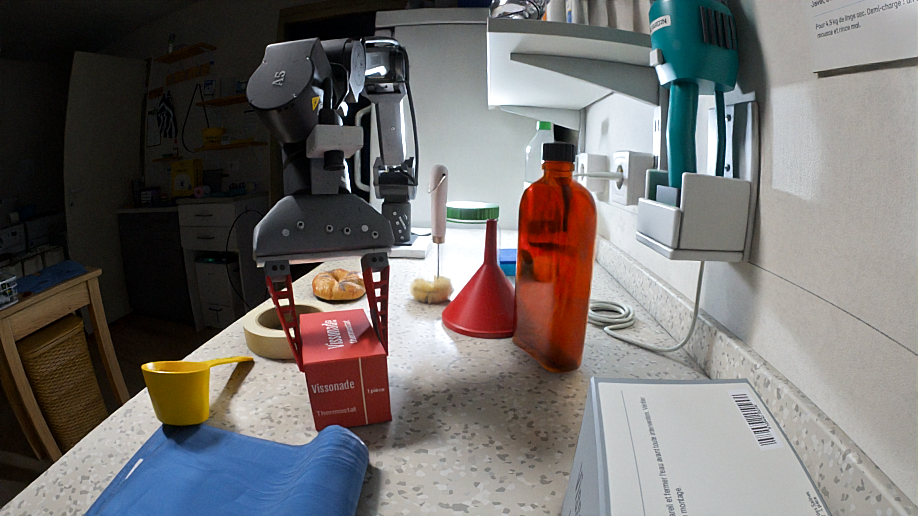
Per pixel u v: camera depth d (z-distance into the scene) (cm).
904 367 10.0
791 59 21.0
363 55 37.4
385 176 80.8
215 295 219.8
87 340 171.1
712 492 9.2
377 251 33.5
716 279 36.3
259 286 230.0
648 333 44.5
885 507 7.0
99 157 187.5
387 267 32.9
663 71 31.4
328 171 29.7
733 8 27.7
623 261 62.9
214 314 222.7
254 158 233.5
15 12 77.7
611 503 9.7
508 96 83.4
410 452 24.9
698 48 26.9
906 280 10.9
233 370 32.8
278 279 29.0
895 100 10.5
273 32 214.9
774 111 24.9
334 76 32.6
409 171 78.4
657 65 31.4
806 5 16.4
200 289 219.9
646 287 52.3
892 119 11.2
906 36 7.7
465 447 25.7
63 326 85.1
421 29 105.5
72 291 88.5
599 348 41.1
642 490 10.1
